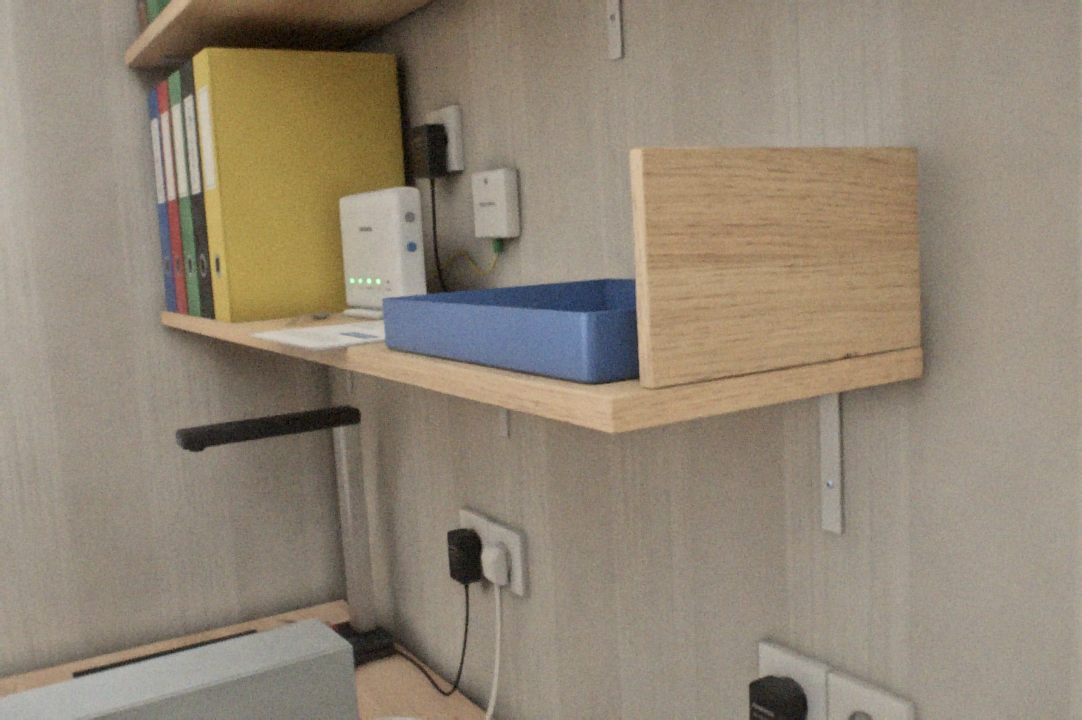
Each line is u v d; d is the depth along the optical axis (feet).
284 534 6.057
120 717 2.261
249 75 4.307
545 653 4.199
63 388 5.367
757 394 2.114
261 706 2.444
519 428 4.173
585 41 3.471
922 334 2.423
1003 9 2.142
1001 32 2.153
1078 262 2.066
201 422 5.757
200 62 4.315
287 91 4.397
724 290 2.047
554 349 2.160
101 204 5.396
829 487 2.713
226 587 5.899
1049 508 2.183
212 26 4.532
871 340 2.281
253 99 4.323
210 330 4.602
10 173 5.156
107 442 5.502
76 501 5.441
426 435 4.980
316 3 4.229
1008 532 2.278
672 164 1.956
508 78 3.936
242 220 4.339
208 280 4.598
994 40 2.169
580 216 3.618
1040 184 2.119
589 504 3.781
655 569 3.468
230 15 4.341
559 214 3.734
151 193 5.524
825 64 2.583
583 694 3.973
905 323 2.336
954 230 2.314
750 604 3.067
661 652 3.491
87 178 5.349
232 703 2.404
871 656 2.672
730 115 2.904
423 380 2.642
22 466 5.289
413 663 5.222
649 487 3.445
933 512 2.451
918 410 2.458
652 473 3.422
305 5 4.252
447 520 4.882
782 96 2.723
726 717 3.224
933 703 2.510
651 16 3.155
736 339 2.073
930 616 2.491
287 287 4.464
